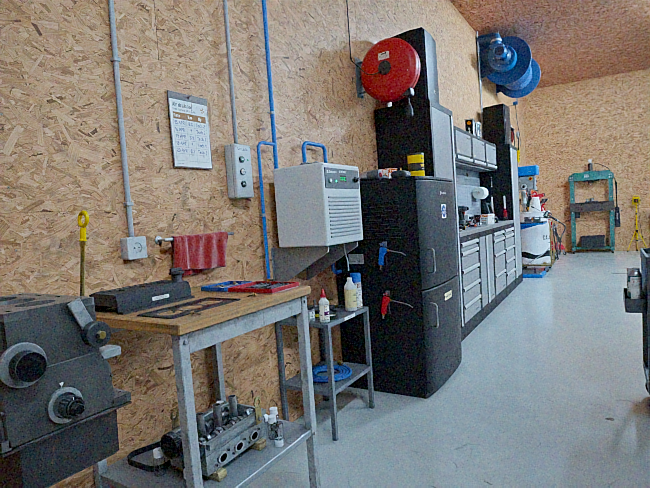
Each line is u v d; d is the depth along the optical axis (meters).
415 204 2.722
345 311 2.608
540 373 3.078
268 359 2.453
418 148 3.480
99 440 0.942
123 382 1.719
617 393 2.658
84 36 1.619
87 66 1.627
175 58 1.969
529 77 7.296
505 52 6.244
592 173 9.577
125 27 1.762
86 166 1.618
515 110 9.514
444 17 5.382
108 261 1.682
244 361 2.293
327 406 2.805
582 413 2.446
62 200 1.542
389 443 2.294
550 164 10.254
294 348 2.656
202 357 2.058
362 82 3.364
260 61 2.460
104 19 1.686
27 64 1.452
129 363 1.743
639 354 3.282
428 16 4.880
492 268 5.061
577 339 3.763
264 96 2.482
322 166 2.256
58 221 1.529
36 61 1.476
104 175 1.677
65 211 1.550
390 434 2.388
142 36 1.828
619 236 9.668
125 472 1.580
